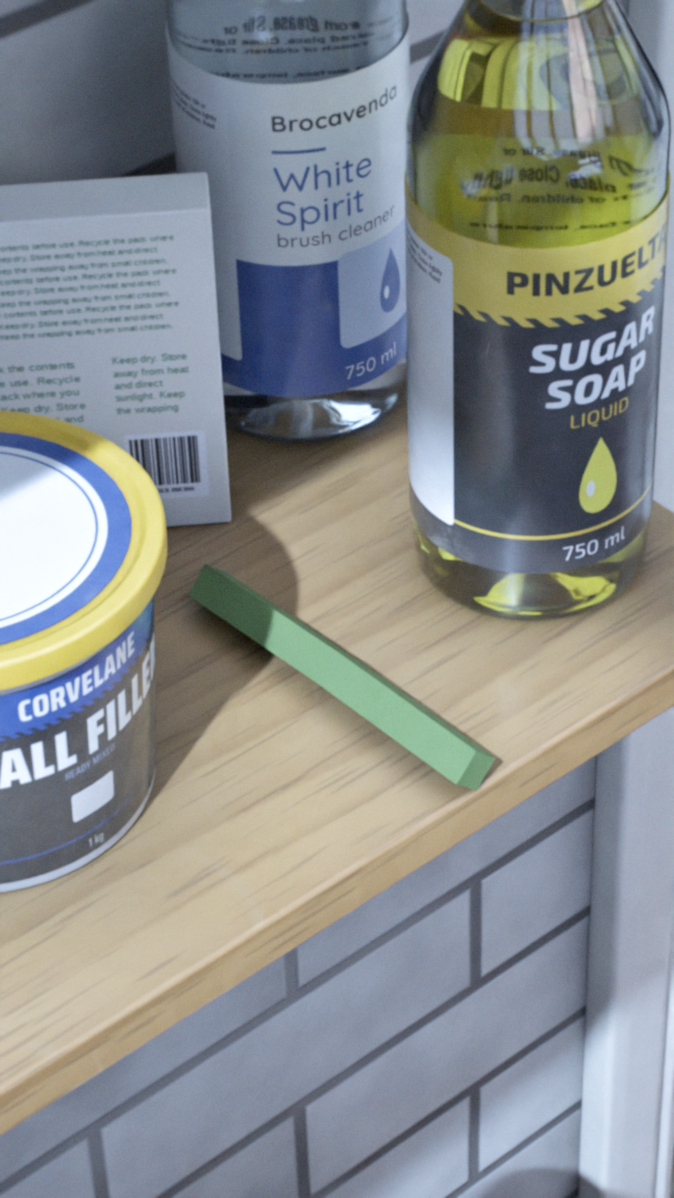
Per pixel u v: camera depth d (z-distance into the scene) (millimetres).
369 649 864
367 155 880
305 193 879
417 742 816
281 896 785
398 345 939
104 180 852
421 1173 1424
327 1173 1363
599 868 1382
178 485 903
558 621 872
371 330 922
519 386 810
